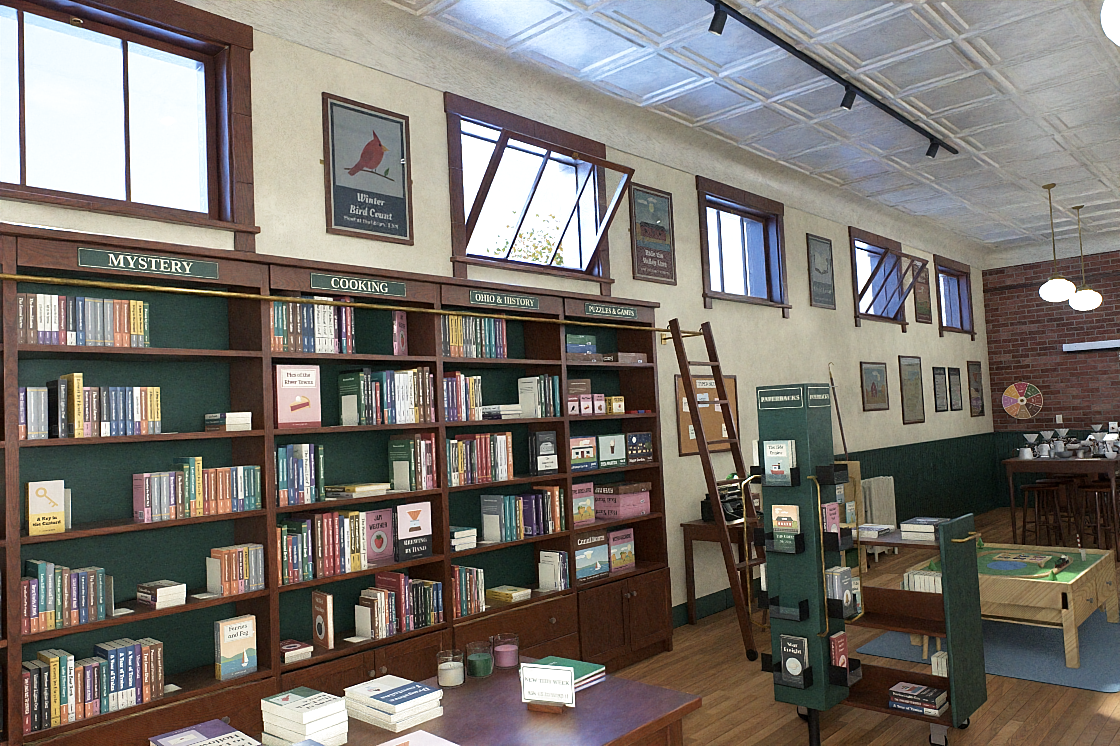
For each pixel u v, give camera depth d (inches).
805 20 175.96
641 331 212.53
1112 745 138.72
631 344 214.73
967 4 172.07
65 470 120.95
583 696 87.86
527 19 169.48
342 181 159.18
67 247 112.45
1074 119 246.95
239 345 137.90
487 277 186.06
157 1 135.05
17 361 107.62
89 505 122.95
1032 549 226.46
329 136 157.76
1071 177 311.71
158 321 132.13
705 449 204.20
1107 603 213.24
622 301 199.60
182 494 122.31
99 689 112.75
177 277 123.04
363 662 141.20
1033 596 183.56
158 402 121.03
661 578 204.84
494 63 185.97
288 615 144.82
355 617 148.72
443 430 158.51
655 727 80.15
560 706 83.08
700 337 248.18
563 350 185.18
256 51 148.51
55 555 119.24
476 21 169.43
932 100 225.63
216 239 140.64
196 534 134.15
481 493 179.50
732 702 168.03
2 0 123.20
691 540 233.18
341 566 141.21
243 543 136.56
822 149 263.30
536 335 189.81
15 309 107.86
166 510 120.48
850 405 322.79
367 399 147.55
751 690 174.71
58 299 112.71
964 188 320.16
